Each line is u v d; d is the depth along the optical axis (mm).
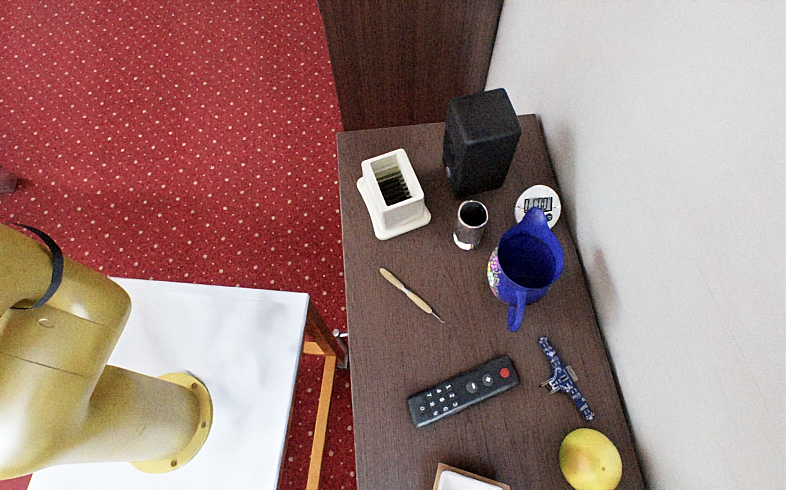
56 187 1415
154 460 566
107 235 1349
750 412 424
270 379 642
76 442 389
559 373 658
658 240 539
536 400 648
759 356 407
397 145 833
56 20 1724
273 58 1659
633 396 633
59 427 366
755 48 379
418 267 732
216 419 619
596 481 534
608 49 608
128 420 454
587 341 685
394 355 672
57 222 1364
